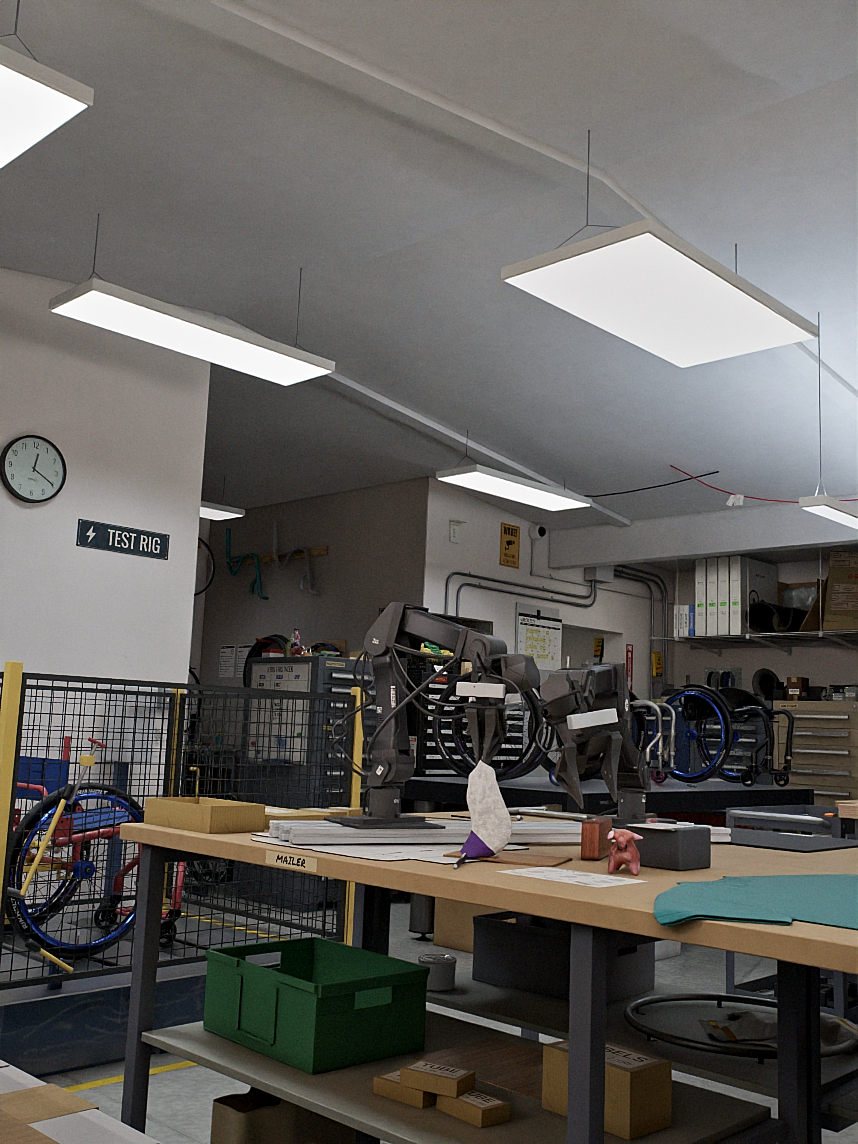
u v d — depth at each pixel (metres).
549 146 4.006
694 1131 1.940
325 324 5.868
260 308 5.778
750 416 6.348
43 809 3.748
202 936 4.328
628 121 3.838
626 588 9.908
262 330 6.040
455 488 8.357
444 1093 1.985
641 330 4.399
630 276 3.889
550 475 7.792
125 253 4.910
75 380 5.248
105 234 4.673
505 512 8.764
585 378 6.122
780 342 4.468
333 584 8.732
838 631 8.576
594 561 8.789
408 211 4.567
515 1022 2.656
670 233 3.633
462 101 3.640
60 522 5.140
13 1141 0.491
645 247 3.655
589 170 4.180
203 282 5.352
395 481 8.375
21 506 5.009
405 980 2.334
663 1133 1.924
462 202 4.496
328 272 5.286
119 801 3.919
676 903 1.586
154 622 5.461
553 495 7.482
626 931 1.560
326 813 2.697
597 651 10.902
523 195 4.452
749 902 1.626
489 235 4.799
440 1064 2.068
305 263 5.145
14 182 4.115
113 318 4.503
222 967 2.429
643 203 4.420
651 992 2.994
